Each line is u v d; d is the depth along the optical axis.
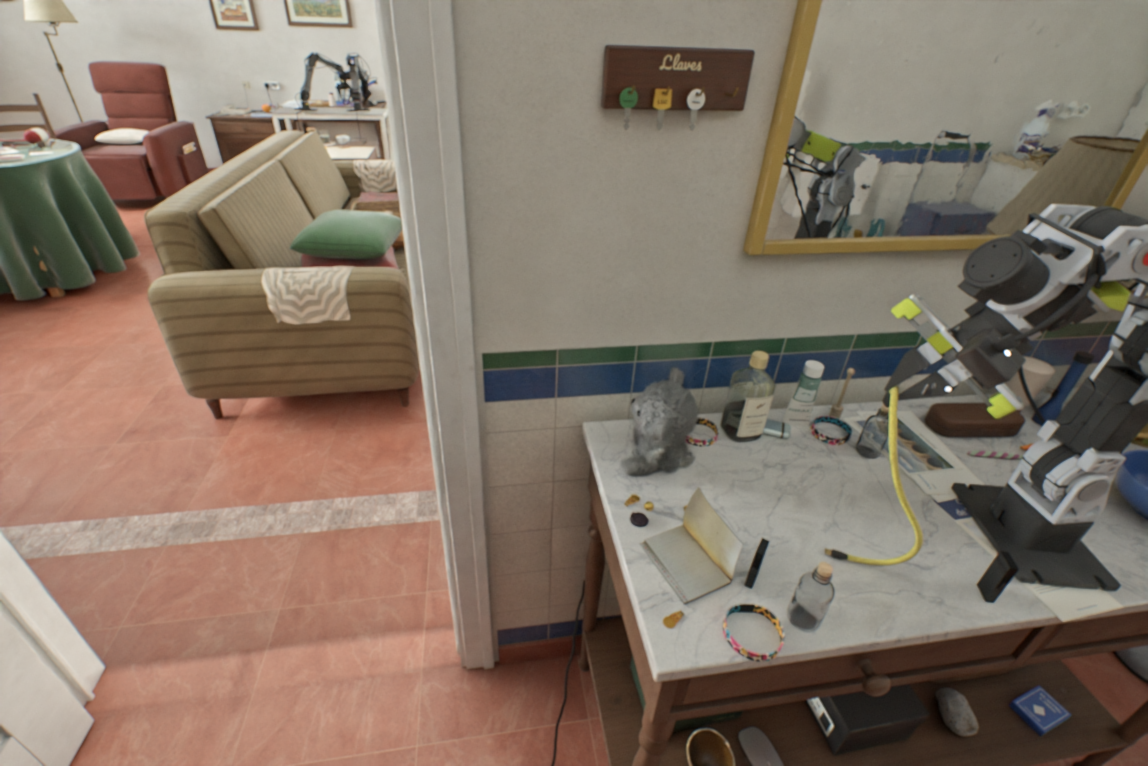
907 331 1.025
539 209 0.794
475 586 1.216
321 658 1.402
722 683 0.695
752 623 0.668
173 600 1.526
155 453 2.029
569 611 1.339
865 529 0.802
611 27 0.684
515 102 0.713
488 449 1.021
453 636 1.464
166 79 4.605
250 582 1.582
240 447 2.072
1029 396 0.742
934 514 0.831
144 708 1.288
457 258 0.797
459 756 1.225
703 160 0.793
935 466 0.918
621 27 0.686
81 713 1.219
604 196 0.798
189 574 1.598
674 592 0.701
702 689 0.695
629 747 1.094
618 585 0.869
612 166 0.777
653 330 0.937
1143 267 0.514
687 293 0.908
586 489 1.119
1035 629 0.762
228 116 4.881
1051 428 0.722
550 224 0.809
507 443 1.020
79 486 1.877
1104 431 0.663
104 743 1.224
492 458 1.035
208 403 2.159
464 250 0.792
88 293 3.143
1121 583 0.736
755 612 0.679
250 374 2.063
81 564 1.615
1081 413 0.689
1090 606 0.703
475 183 0.760
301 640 1.441
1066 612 0.694
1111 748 1.131
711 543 0.731
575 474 1.091
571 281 0.864
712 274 0.896
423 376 0.957
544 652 1.401
